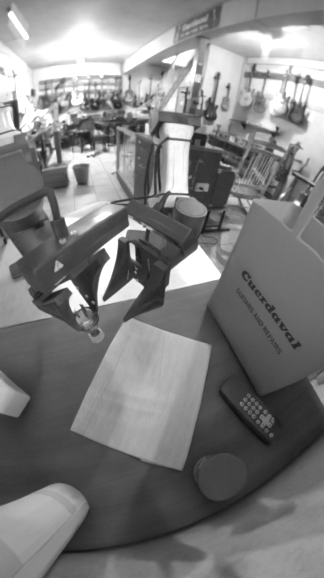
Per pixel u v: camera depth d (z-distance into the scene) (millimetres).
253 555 64
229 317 384
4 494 150
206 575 54
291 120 2028
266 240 255
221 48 1885
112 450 249
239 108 2942
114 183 2781
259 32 970
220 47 1866
